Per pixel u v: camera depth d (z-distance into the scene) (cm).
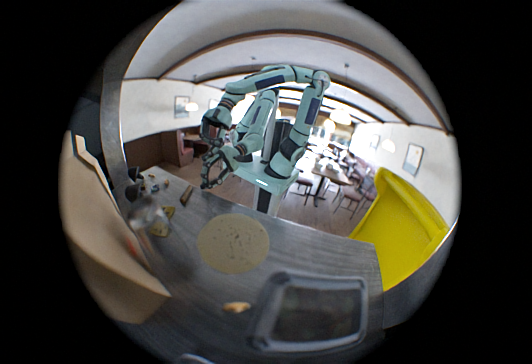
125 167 33.9
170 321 5.8
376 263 17.9
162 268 14.8
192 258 19.5
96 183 5.7
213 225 28.7
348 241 27.1
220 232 27.3
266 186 68.1
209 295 13.7
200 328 7.1
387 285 19.4
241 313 11.7
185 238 23.3
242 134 79.5
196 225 27.6
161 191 36.2
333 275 18.4
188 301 11.2
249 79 30.5
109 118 14.3
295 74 28.9
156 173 47.1
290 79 30.8
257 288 16.7
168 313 7.1
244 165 78.4
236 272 19.1
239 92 33.0
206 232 26.3
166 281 12.8
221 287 15.7
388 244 38.2
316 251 24.9
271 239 27.7
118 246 5.9
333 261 21.8
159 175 45.9
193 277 15.9
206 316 9.7
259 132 49.5
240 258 22.1
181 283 13.9
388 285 18.7
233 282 17.2
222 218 31.3
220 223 29.8
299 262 22.3
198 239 24.0
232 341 6.2
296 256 23.7
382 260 36.9
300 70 27.4
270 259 22.8
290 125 74.1
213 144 34.7
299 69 27.3
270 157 94.5
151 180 41.0
